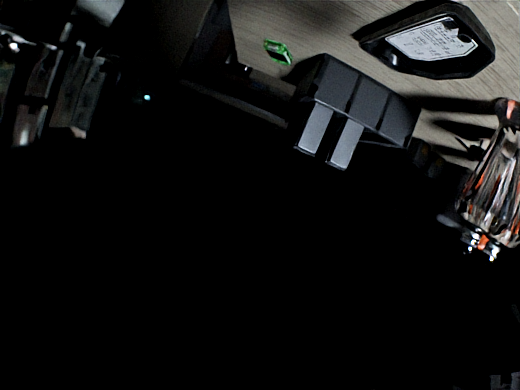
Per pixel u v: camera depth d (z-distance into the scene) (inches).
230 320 181.19
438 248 237.82
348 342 184.15
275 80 88.09
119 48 84.00
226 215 338.39
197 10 81.98
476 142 11.69
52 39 99.23
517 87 5.31
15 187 186.97
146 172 326.48
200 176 328.27
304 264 337.59
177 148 321.11
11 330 85.75
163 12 81.74
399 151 93.94
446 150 16.82
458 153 15.65
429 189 118.77
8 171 177.49
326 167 313.10
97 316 2.63
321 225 342.01
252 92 112.48
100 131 314.86
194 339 149.12
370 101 12.22
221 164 325.26
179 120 312.67
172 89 102.76
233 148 321.96
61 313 115.72
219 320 176.42
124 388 95.74
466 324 263.52
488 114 8.13
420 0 4.95
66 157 269.81
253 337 172.52
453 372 189.92
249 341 167.00
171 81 86.61
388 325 255.15
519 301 263.41
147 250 219.98
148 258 209.73
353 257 352.56
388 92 12.12
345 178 114.34
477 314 261.15
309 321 217.01
